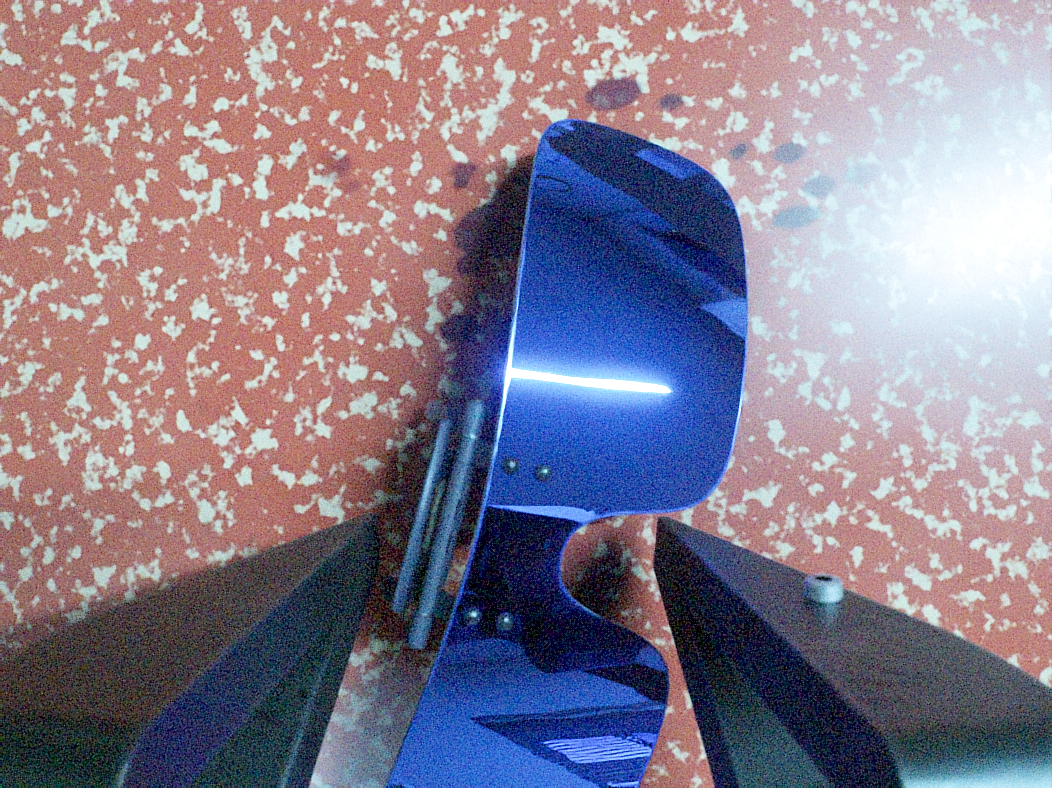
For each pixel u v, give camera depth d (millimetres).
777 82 153
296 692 115
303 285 155
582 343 130
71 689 75
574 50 154
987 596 149
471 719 127
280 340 154
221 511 154
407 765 126
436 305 154
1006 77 152
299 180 155
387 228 154
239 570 109
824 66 153
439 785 129
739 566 115
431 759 127
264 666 95
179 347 155
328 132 155
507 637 126
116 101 157
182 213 156
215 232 156
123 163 157
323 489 153
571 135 141
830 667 83
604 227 136
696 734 150
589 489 128
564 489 127
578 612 128
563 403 127
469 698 126
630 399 131
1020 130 151
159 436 155
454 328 153
